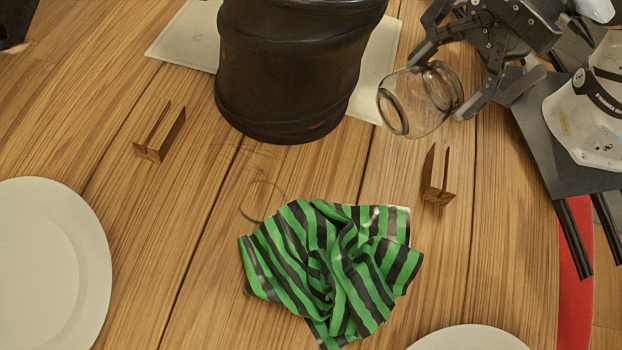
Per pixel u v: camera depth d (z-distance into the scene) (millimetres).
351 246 493
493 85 378
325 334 455
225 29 453
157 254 466
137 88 581
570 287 861
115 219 475
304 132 567
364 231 531
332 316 429
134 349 403
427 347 452
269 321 454
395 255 460
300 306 439
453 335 464
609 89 557
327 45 428
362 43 476
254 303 462
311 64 458
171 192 510
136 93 576
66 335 377
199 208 507
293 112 527
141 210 489
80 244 435
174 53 629
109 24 641
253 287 438
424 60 425
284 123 537
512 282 539
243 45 444
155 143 501
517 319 511
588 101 601
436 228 560
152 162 525
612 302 1441
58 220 445
